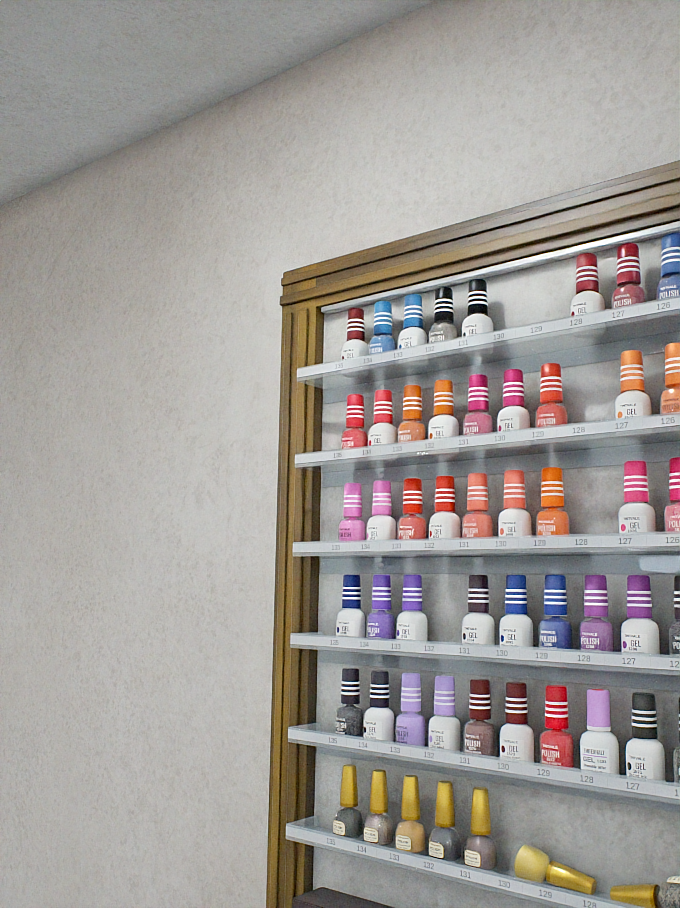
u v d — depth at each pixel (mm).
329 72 1057
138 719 1127
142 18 1008
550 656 730
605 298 792
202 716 1055
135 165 1280
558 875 730
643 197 767
